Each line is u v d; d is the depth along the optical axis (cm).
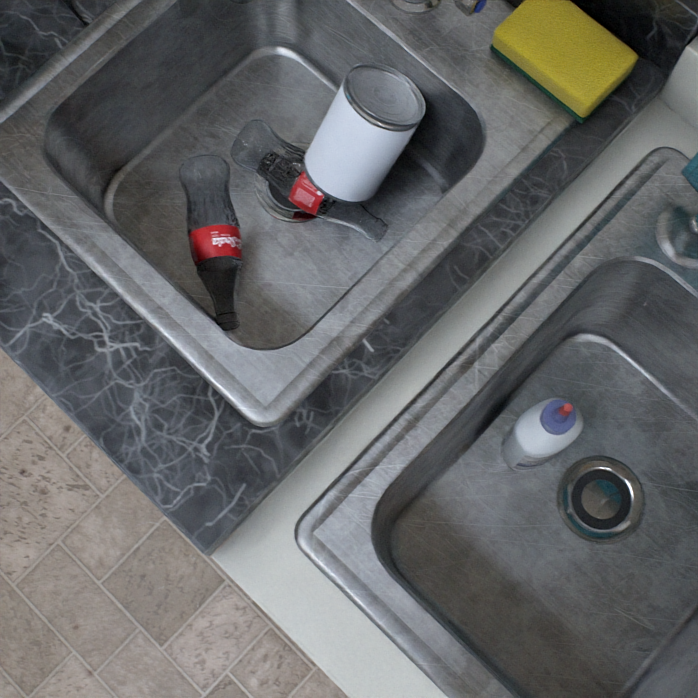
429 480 102.1
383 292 84.2
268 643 163.4
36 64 90.7
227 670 162.4
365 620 81.4
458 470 103.5
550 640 99.0
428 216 86.0
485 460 103.7
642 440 104.1
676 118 92.8
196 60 101.1
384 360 83.0
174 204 103.1
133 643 163.7
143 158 104.5
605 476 103.1
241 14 101.4
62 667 162.9
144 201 103.2
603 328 105.1
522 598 100.1
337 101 91.6
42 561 167.4
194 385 82.6
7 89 90.0
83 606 165.4
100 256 85.3
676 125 92.6
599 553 101.1
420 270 84.6
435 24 90.9
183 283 100.8
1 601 165.8
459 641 80.8
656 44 87.4
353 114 89.8
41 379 82.9
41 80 89.8
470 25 90.8
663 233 88.9
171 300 84.3
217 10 98.1
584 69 85.9
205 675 162.3
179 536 168.1
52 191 87.1
